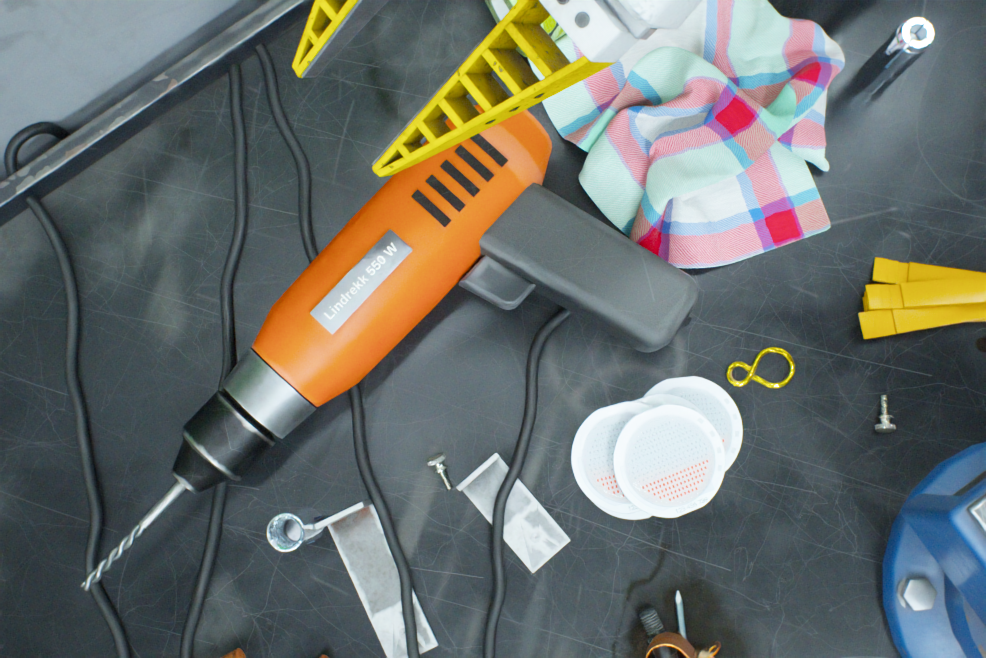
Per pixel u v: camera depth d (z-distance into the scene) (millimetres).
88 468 579
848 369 589
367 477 577
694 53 601
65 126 617
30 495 585
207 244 601
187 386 591
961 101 607
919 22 545
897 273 591
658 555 578
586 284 547
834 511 580
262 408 528
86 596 578
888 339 591
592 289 547
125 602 578
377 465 585
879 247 597
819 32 597
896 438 584
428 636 571
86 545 575
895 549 565
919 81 608
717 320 593
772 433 585
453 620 575
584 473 572
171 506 584
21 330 596
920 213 599
